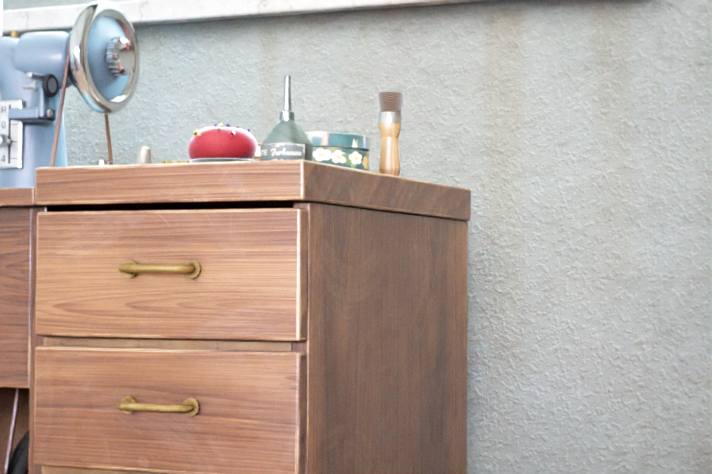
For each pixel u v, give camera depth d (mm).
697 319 1910
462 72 2041
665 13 1937
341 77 2109
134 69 2015
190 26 2205
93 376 1654
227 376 1591
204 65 2194
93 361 1655
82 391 1659
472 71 2036
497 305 2012
